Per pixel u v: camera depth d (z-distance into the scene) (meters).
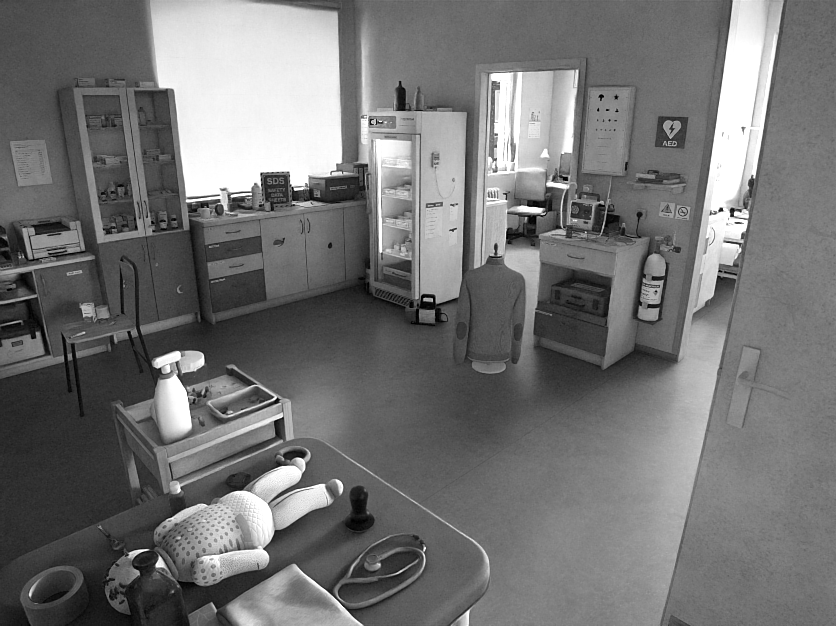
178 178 4.209
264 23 4.816
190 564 1.013
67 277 3.708
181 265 4.393
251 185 5.114
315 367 3.829
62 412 3.201
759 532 1.417
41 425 3.058
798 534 1.345
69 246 3.787
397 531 1.190
